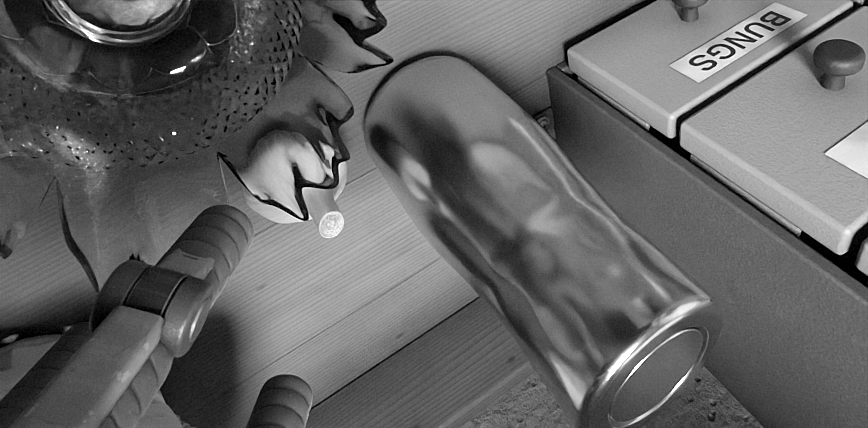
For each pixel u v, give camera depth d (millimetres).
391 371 426
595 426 189
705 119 290
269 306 353
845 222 231
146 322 106
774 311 277
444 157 254
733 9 357
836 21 339
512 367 410
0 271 261
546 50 371
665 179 310
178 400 351
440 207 248
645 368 188
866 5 349
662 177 311
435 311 441
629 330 180
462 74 298
